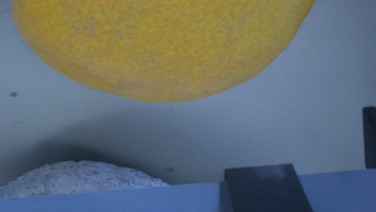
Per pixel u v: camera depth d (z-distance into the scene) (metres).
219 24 0.295
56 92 0.394
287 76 0.388
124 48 0.296
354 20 0.375
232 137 0.404
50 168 0.378
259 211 0.074
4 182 0.418
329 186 0.080
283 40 0.312
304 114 0.398
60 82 0.391
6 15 0.376
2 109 0.398
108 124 0.402
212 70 0.304
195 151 0.408
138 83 0.308
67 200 0.083
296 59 0.384
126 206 0.081
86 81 0.316
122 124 0.401
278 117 0.399
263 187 0.079
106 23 0.293
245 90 0.392
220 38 0.297
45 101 0.396
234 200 0.077
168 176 0.415
